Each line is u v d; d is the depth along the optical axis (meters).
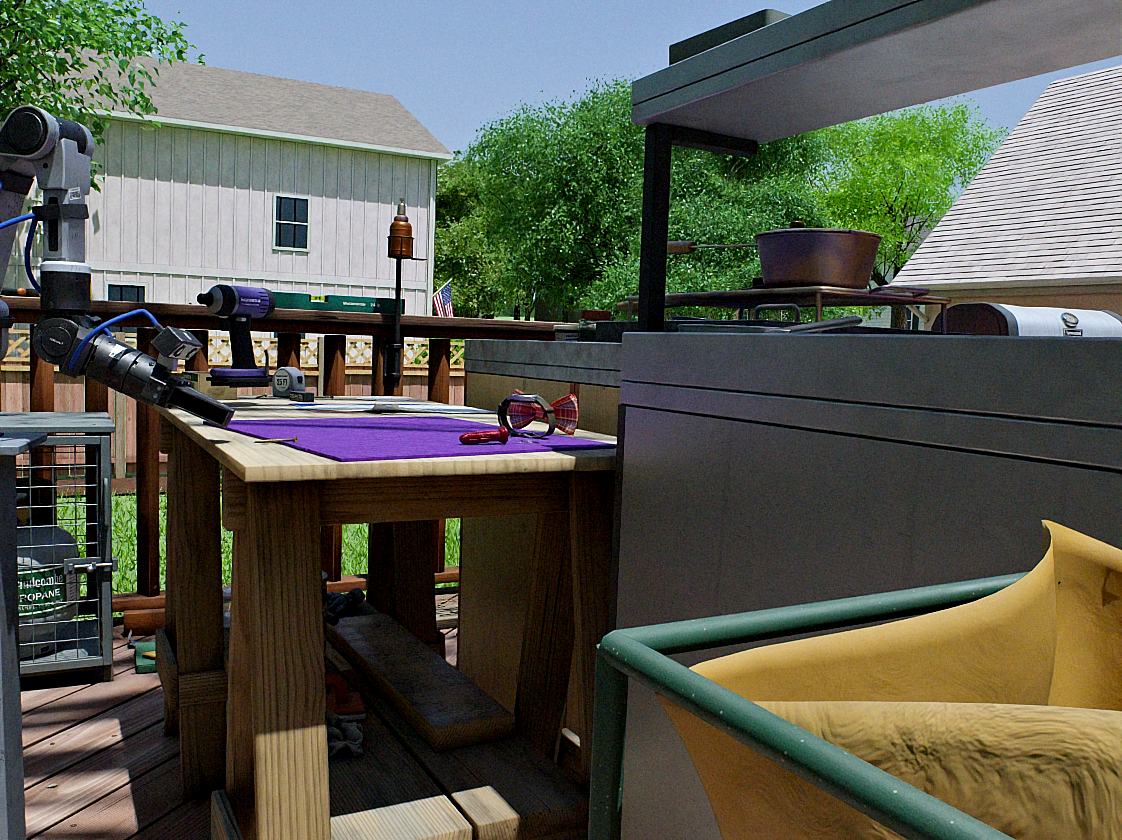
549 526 1.453
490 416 1.793
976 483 0.705
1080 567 0.517
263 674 1.125
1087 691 0.513
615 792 0.376
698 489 1.013
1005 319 3.675
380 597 2.255
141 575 2.921
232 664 1.265
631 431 1.129
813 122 1.081
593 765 0.377
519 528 2.031
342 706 1.551
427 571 2.084
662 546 1.073
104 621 2.371
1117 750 0.222
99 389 2.785
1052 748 0.234
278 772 1.124
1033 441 0.663
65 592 2.445
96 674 2.452
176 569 1.833
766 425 0.916
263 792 1.113
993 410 0.692
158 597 2.913
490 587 2.166
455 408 1.943
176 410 1.659
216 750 1.839
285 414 1.661
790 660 0.381
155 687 2.389
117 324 2.786
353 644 1.810
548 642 1.510
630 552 1.132
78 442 2.307
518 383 2.031
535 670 1.512
